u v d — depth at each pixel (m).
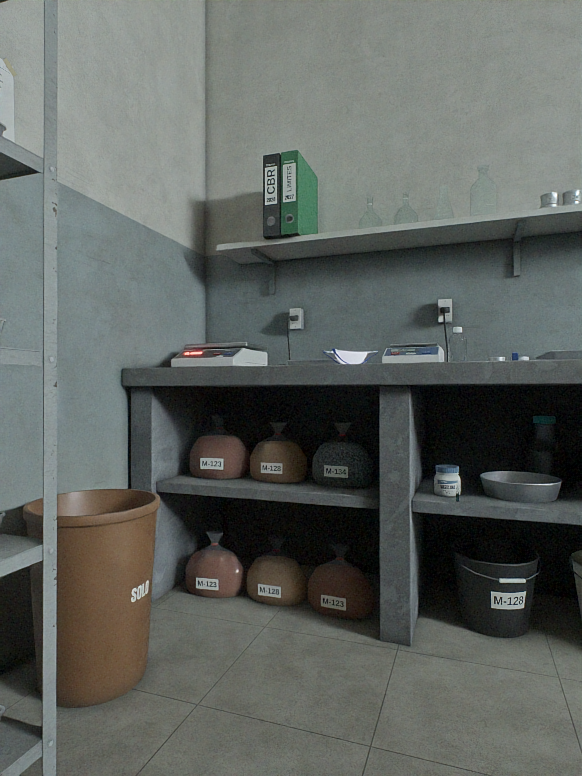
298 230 2.061
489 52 2.087
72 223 1.689
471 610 1.677
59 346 1.633
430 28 2.169
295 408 2.334
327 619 1.766
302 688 1.358
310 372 1.660
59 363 1.633
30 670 1.447
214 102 2.527
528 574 1.617
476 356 2.096
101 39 1.826
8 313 1.453
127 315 1.958
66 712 1.258
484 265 2.088
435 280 2.154
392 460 1.601
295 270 2.373
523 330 2.035
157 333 2.146
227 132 2.501
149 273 2.094
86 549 1.254
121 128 1.929
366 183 2.260
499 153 2.071
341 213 2.298
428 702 1.296
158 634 1.660
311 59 2.353
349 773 1.056
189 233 2.395
